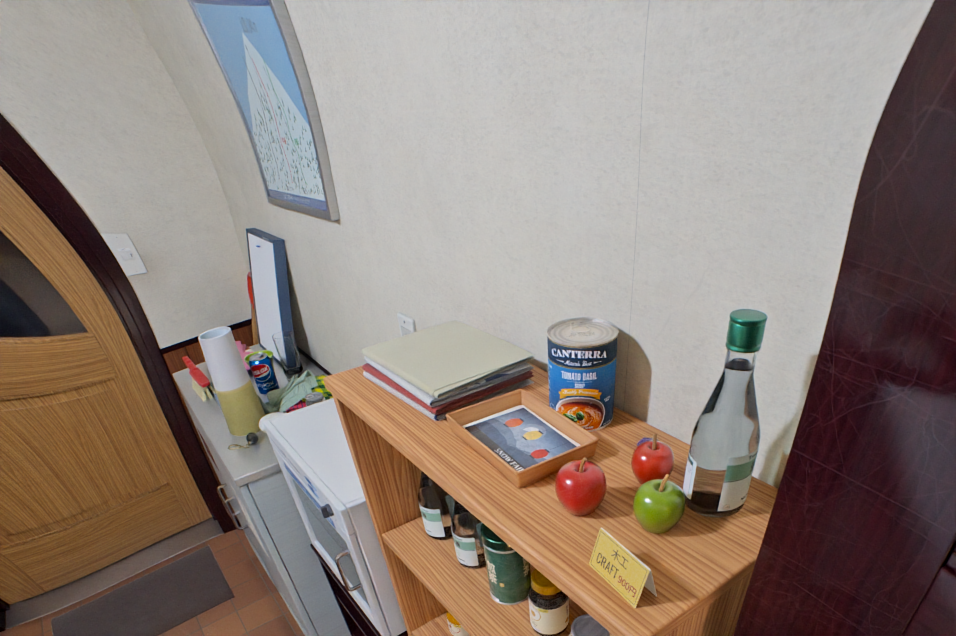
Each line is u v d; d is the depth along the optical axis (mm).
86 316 1981
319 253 1412
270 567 1893
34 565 2276
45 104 1682
